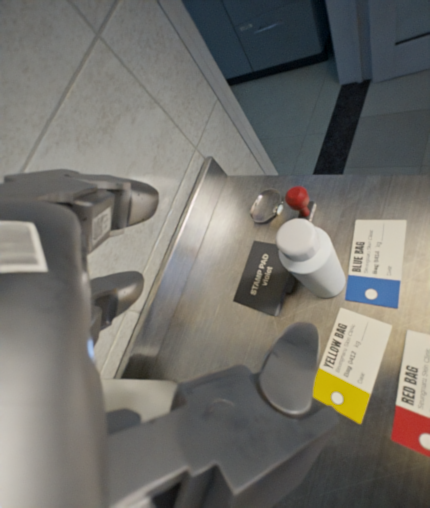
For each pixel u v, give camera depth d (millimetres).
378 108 1299
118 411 56
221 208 489
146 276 424
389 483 248
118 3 317
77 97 300
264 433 56
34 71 265
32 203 59
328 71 1555
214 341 398
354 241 341
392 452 254
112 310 146
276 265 372
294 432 58
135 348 403
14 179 81
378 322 296
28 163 275
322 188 395
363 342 297
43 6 261
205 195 469
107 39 314
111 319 148
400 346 280
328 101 1476
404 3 1043
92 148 323
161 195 419
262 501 58
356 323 307
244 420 58
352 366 294
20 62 255
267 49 1592
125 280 153
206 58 440
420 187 325
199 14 1540
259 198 446
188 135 442
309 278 255
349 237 348
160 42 370
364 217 347
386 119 1256
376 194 350
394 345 283
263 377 71
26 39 255
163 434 51
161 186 416
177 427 52
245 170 595
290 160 1468
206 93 457
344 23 1193
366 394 279
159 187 413
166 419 53
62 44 279
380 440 262
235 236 448
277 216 418
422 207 316
